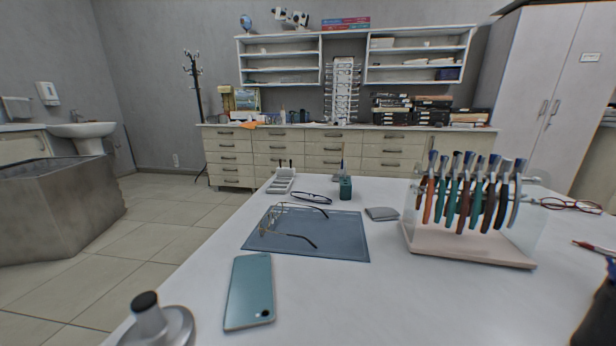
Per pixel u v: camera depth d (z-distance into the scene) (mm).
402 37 2266
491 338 265
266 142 2298
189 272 370
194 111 2948
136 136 3237
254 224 519
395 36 2234
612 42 1719
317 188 745
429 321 286
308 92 2620
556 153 2046
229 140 2361
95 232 1723
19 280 1306
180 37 2651
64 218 1462
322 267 382
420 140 2035
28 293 1216
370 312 299
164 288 337
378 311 300
